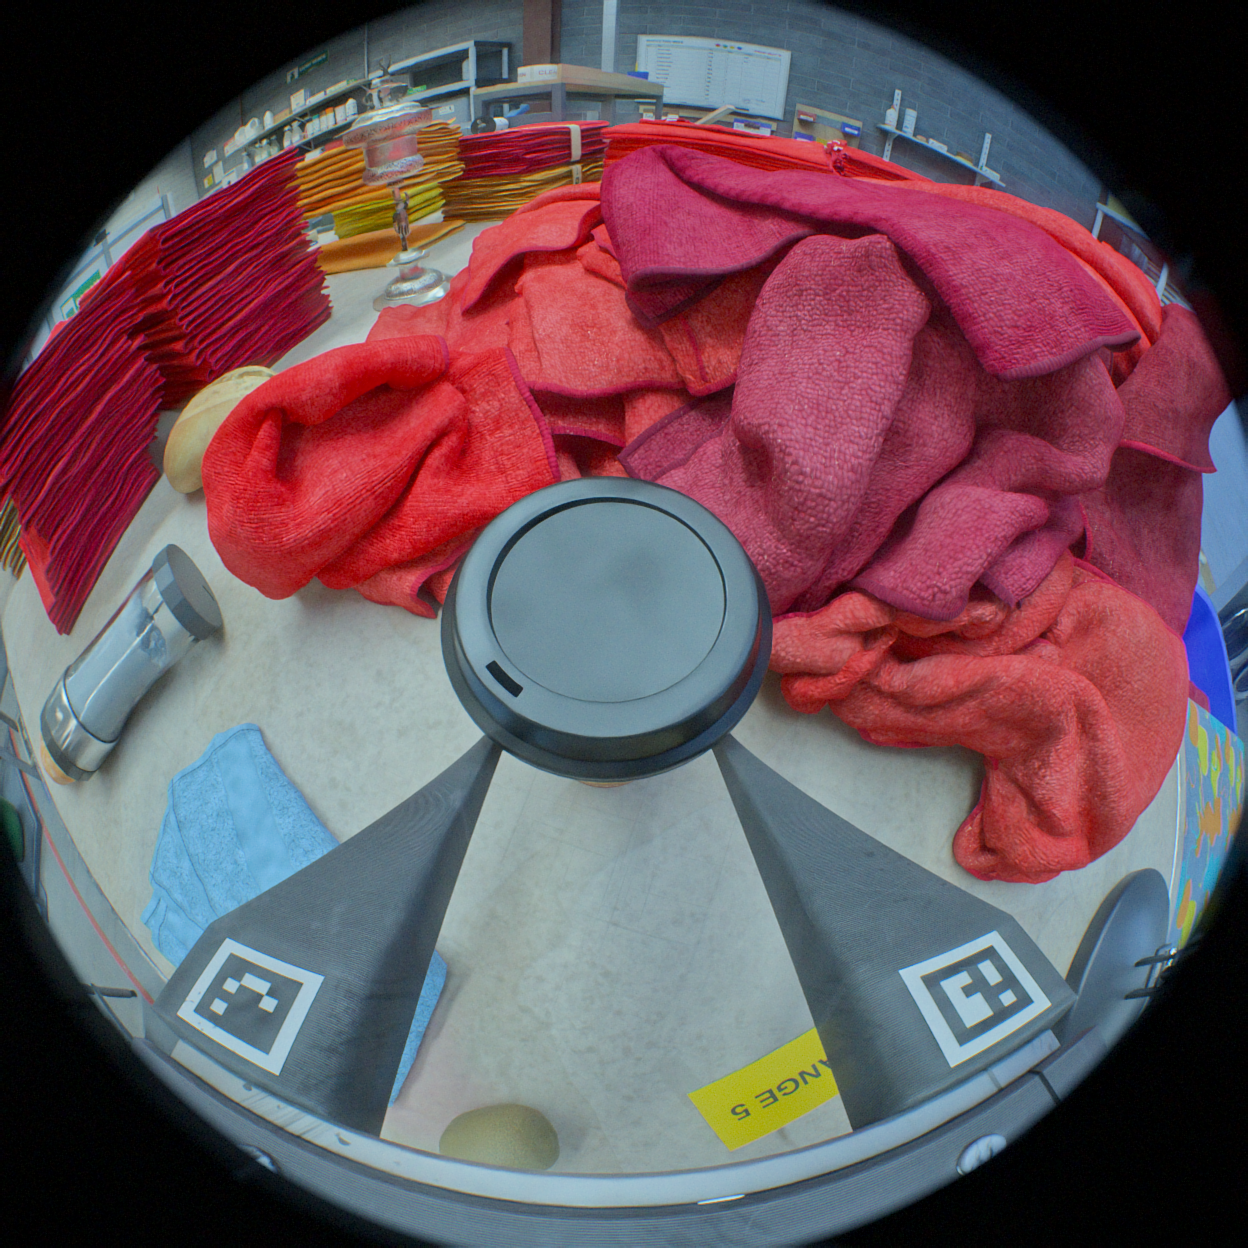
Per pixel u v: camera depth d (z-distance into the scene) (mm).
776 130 1610
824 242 127
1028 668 127
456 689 110
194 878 137
